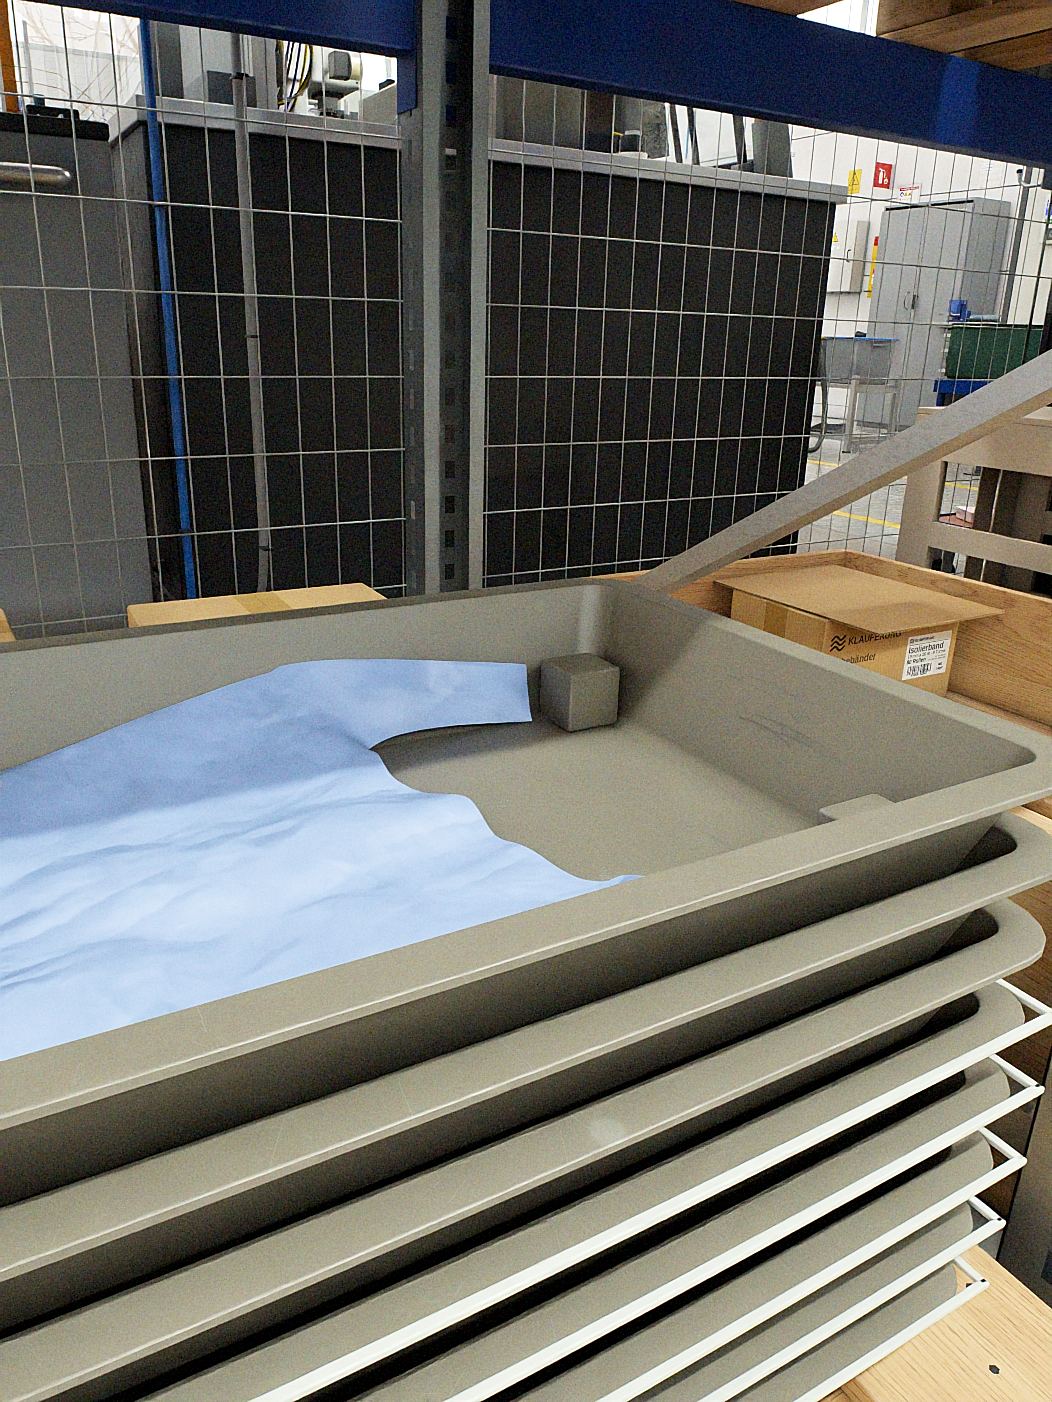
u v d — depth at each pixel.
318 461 1.769
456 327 1.385
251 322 1.312
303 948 0.424
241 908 0.451
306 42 1.171
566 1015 0.340
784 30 1.441
